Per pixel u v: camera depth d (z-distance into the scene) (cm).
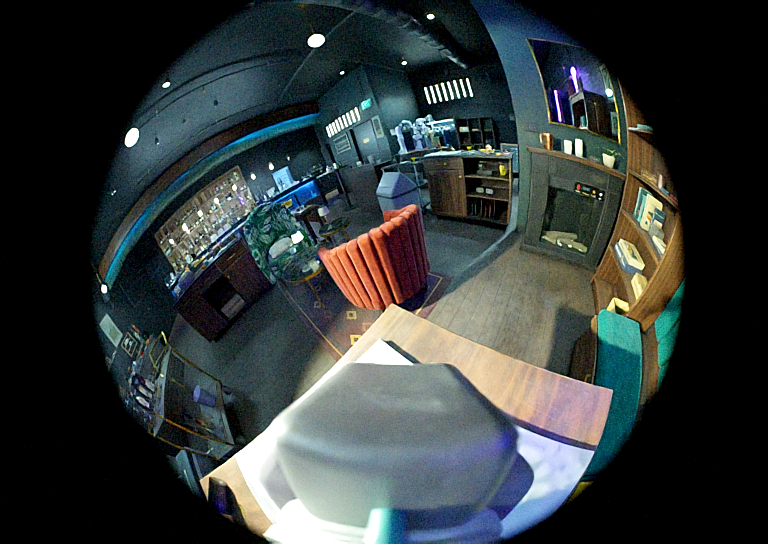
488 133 315.5
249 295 191.3
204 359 131.0
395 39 116.4
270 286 219.5
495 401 21.7
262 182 533.0
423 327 40.3
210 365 122.2
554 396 15.9
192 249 365.0
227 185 419.5
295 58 106.2
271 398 92.0
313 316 155.7
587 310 70.0
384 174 183.3
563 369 55.3
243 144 263.3
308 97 291.6
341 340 127.4
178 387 73.0
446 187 192.0
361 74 224.3
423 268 117.7
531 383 20.8
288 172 645.9
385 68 240.7
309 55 108.1
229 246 158.8
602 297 60.3
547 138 69.7
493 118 275.7
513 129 261.5
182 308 108.0
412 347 37.0
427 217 251.3
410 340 38.6
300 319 157.1
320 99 331.9
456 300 128.5
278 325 157.4
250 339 149.0
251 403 86.7
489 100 243.3
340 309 154.3
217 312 154.8
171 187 143.5
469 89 249.2
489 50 110.7
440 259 171.0
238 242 165.5
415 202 188.6
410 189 176.9
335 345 124.7
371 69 221.0
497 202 182.2
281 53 76.8
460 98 284.2
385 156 375.3
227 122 176.4
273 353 129.1
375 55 170.6
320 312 157.6
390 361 34.2
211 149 197.1
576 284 90.5
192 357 135.5
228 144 235.3
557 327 77.5
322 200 513.1
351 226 303.3
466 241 181.8
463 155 148.9
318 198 500.3
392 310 47.1
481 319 108.9
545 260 124.1
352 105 307.0
